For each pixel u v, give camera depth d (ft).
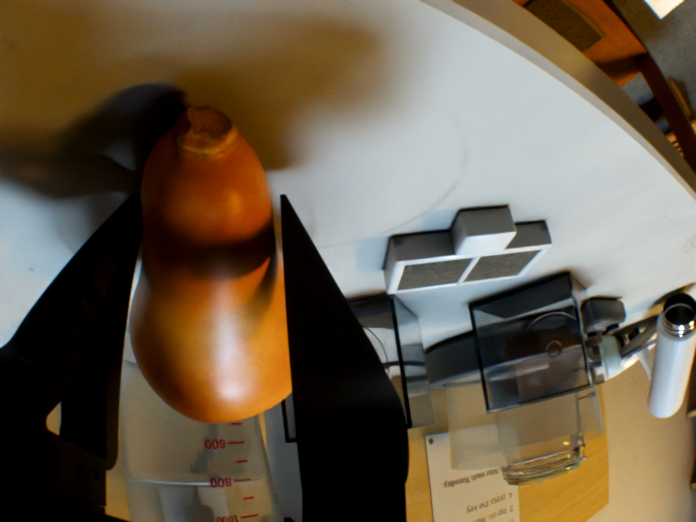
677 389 1.528
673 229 0.759
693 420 4.775
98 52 0.253
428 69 0.335
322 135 0.401
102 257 0.342
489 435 2.416
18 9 0.187
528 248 0.627
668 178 0.541
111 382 0.369
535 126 0.417
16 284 0.596
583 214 0.635
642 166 0.505
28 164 0.341
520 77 0.348
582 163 0.492
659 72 2.533
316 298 0.335
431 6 0.273
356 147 0.425
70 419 0.348
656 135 0.534
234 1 0.248
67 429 0.345
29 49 0.220
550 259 0.816
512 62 0.330
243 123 0.369
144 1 0.225
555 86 0.359
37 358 0.262
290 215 0.393
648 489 3.436
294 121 0.377
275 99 0.347
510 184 0.526
